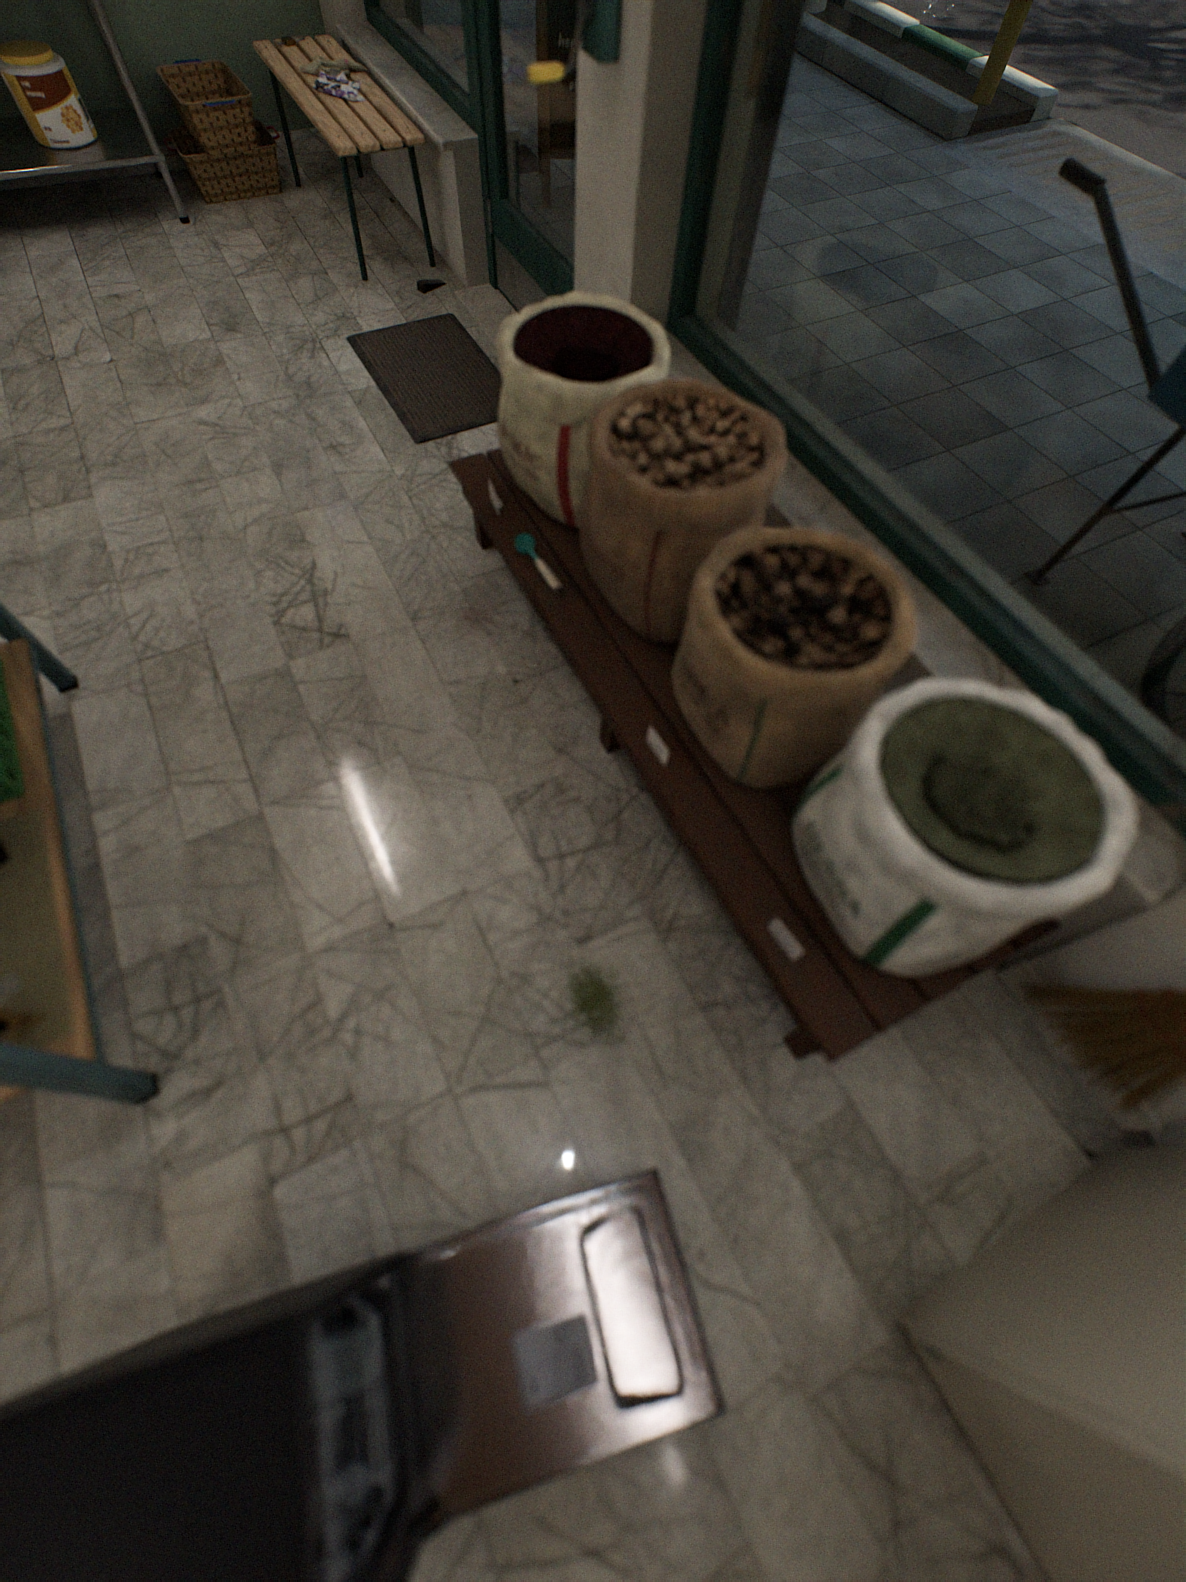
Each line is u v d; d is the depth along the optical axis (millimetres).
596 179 1718
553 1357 1038
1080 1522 853
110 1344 1140
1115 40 4697
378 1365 1011
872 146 3729
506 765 1719
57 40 2810
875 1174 1306
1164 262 3175
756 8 1437
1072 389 2661
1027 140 3806
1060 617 2057
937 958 1076
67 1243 1204
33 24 2757
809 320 2841
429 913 1520
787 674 1101
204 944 1466
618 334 1607
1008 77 3959
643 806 1678
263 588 1980
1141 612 2080
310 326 2659
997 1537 1076
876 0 4549
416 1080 1351
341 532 2109
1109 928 1215
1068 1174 1322
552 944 1497
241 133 2922
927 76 4066
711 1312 1191
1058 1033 1408
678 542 1331
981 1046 1431
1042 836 990
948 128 3762
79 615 1899
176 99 2850
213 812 1620
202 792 1645
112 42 2539
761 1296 1205
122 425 2310
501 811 1655
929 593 1436
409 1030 1397
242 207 3094
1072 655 1365
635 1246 1111
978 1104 1376
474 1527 1053
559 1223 1115
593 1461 1094
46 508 2099
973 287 3024
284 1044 1374
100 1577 592
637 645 1581
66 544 2029
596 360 1587
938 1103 1373
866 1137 1336
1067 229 3326
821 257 3108
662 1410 1010
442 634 1925
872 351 2743
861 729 1030
